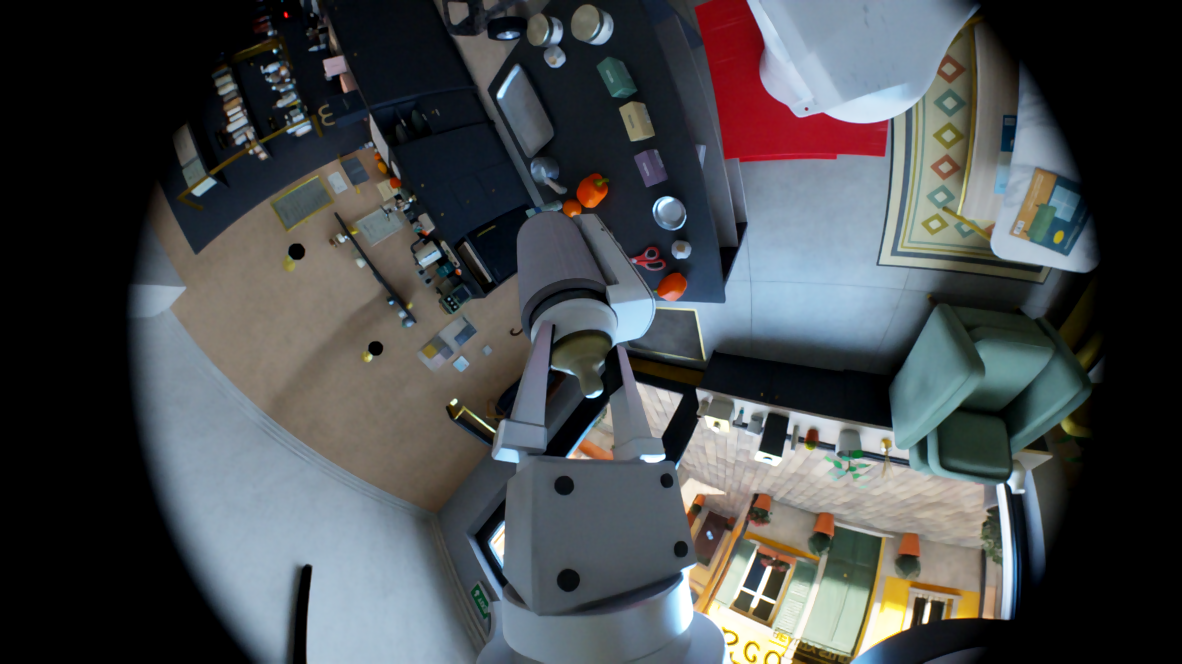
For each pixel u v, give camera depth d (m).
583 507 0.057
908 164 0.391
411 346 1.504
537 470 0.058
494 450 0.075
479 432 1.946
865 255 0.736
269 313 0.623
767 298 1.257
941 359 0.442
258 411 0.534
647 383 2.274
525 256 0.178
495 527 1.498
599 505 0.060
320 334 0.934
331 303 0.983
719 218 0.746
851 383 1.078
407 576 0.785
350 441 1.090
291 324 0.758
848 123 0.210
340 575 0.423
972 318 0.358
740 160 0.829
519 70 0.368
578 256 0.169
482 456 2.056
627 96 0.341
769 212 0.927
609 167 0.497
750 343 1.574
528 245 0.184
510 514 0.069
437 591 0.851
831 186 0.666
